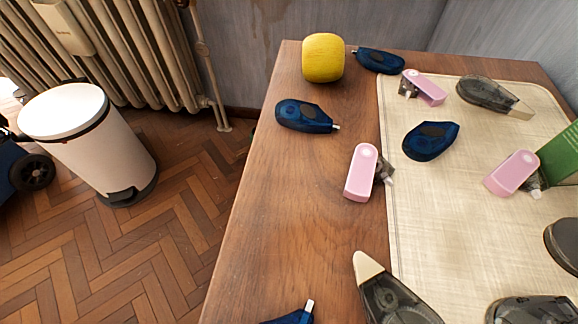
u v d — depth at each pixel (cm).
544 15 47.2
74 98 87.6
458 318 21.8
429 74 41.2
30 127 80.3
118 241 103.7
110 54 103.3
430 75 41.0
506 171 28.3
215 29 105.8
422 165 30.9
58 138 81.0
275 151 32.2
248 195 28.6
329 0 91.5
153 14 86.3
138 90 124.6
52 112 83.6
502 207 27.8
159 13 87.1
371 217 27.3
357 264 23.2
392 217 27.0
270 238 25.8
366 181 27.9
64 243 102.9
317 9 94.5
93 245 102.6
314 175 30.2
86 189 117.0
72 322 87.6
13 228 106.1
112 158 96.3
